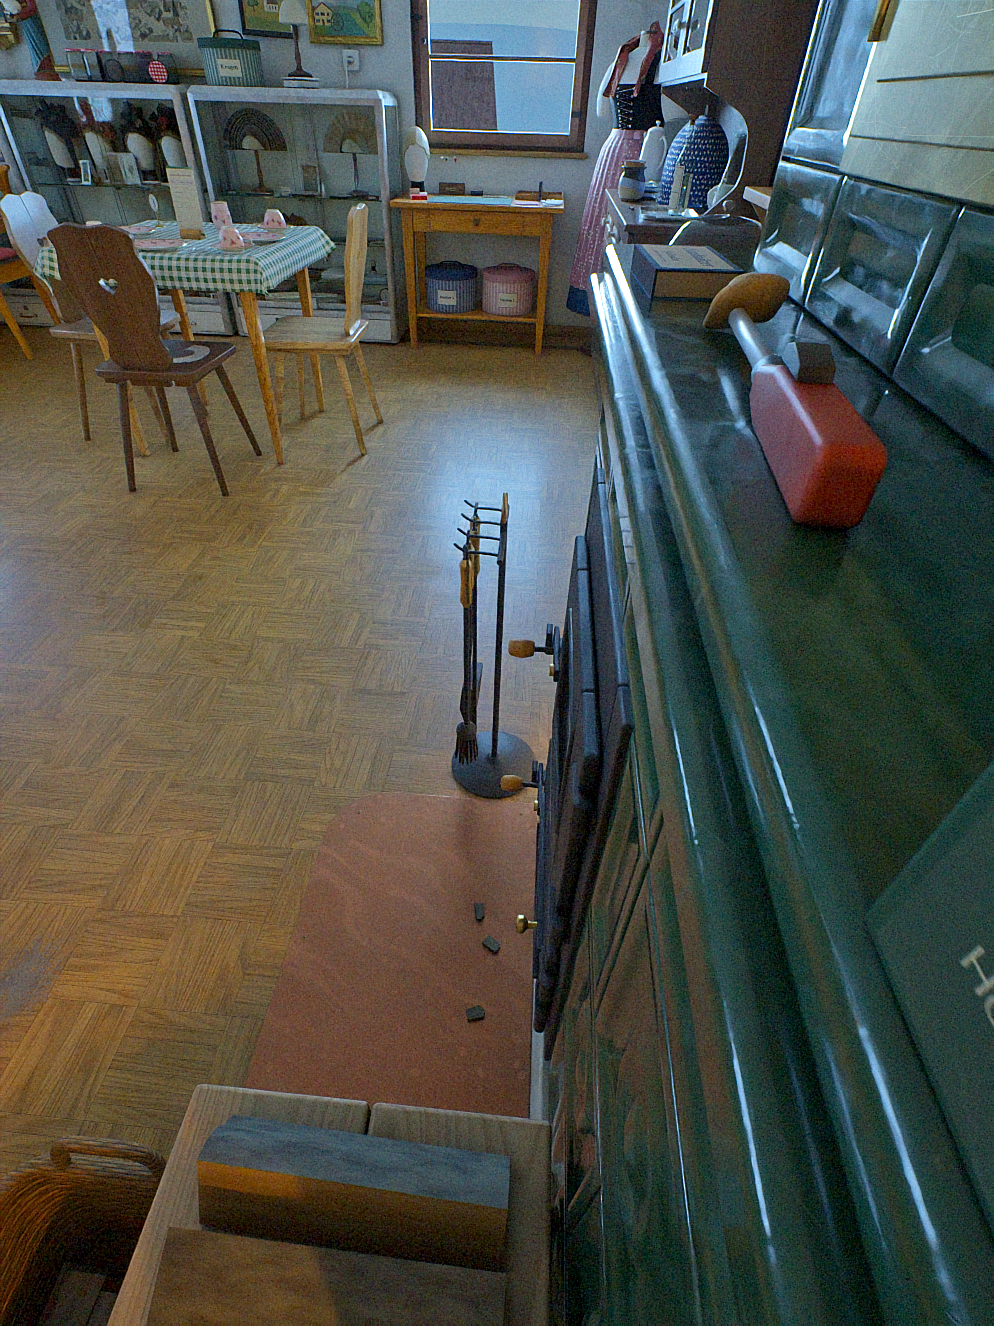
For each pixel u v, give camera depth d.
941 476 0.253
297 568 2.089
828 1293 0.098
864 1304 0.097
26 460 2.652
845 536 0.215
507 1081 1.003
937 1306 0.081
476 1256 0.503
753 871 0.152
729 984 0.134
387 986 1.106
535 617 1.918
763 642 0.172
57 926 1.174
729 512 0.226
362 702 1.630
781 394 0.245
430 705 1.628
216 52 3.243
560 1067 0.755
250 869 1.270
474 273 3.813
